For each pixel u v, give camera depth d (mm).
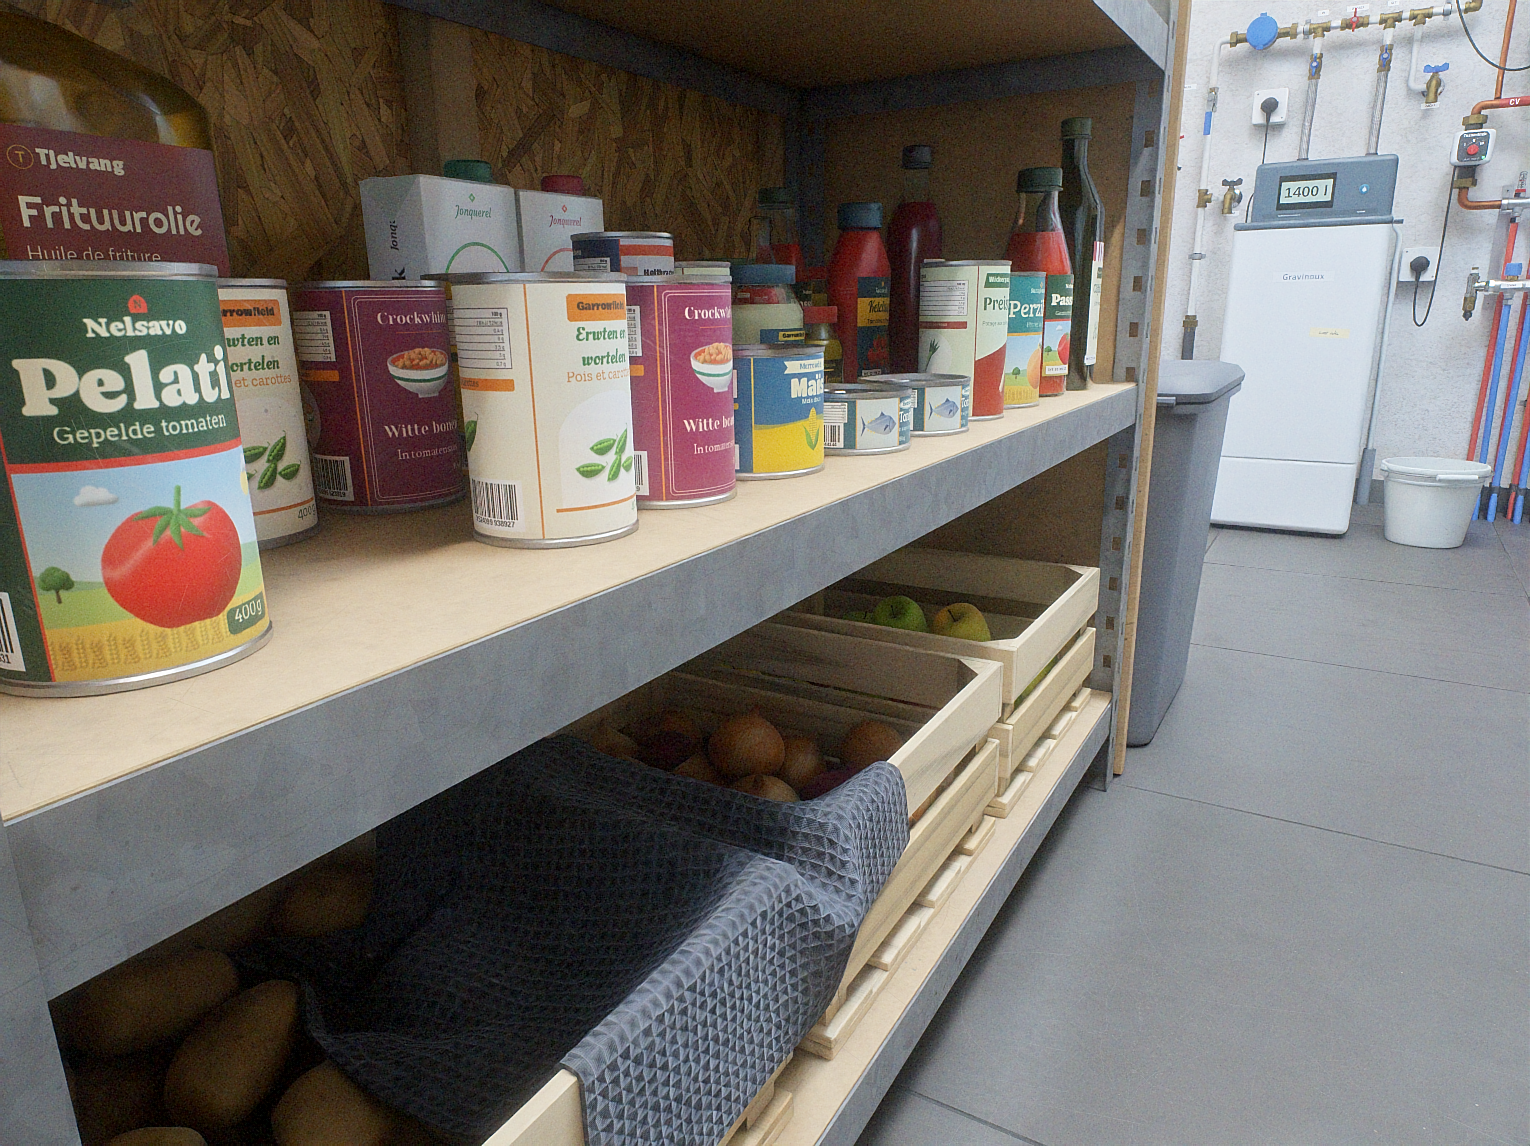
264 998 554
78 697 263
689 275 462
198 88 683
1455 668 1626
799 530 470
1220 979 900
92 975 217
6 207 445
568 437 404
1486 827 1146
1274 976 903
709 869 570
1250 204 2873
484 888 637
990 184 1187
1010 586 1224
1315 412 2425
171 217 507
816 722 983
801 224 1310
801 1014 572
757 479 561
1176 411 1199
